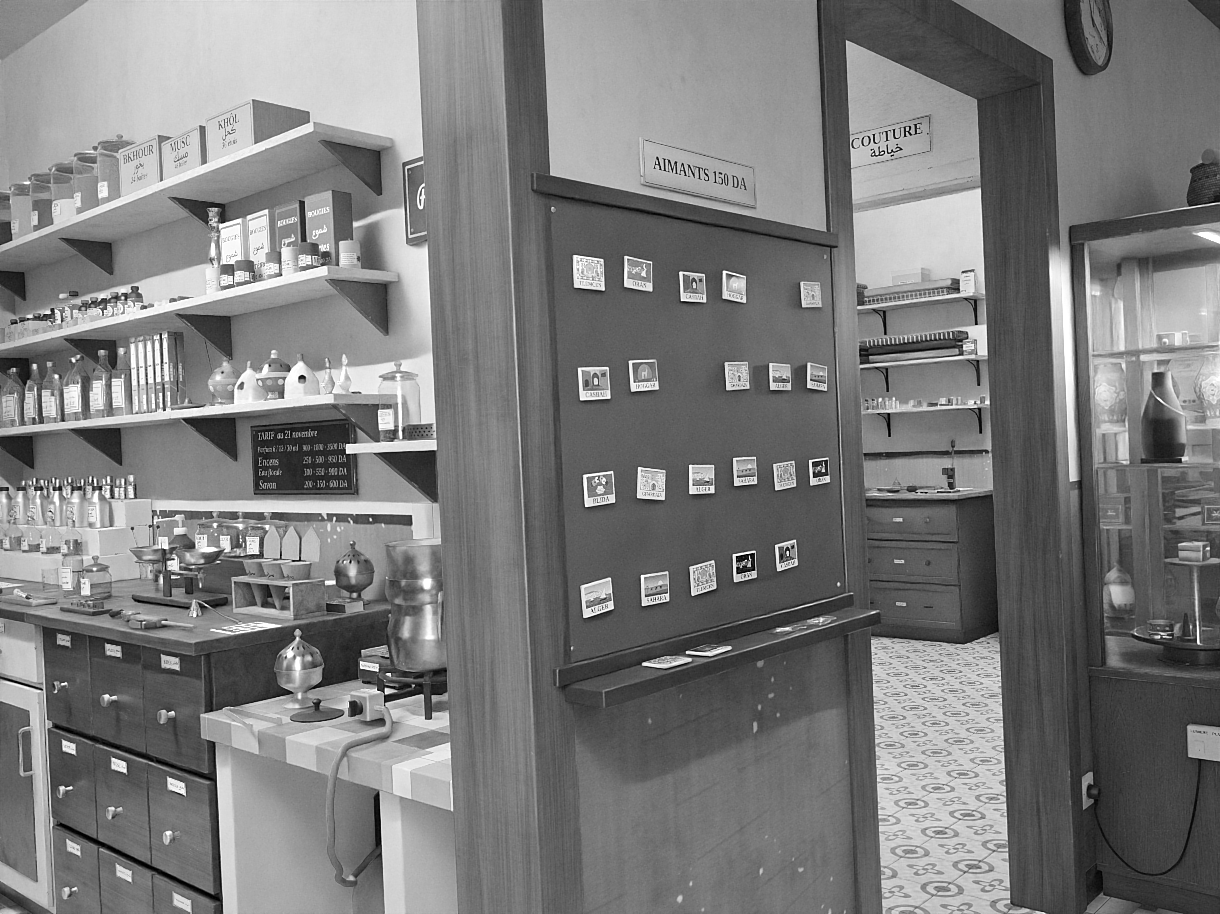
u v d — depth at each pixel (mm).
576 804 1530
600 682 1520
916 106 3820
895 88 3869
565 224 1544
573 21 1585
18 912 3229
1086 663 3003
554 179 1519
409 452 2644
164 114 3546
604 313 1599
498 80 1471
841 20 2113
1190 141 3872
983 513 6748
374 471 2873
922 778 4085
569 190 1541
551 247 1523
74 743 2830
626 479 1624
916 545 6659
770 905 1885
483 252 1503
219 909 2390
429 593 2223
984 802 3798
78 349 3737
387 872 1956
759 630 1848
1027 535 2917
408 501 2783
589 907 1560
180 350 3278
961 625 6504
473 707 1551
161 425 3636
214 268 2998
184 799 2449
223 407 2957
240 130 2861
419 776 1844
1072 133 3032
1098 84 3195
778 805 1910
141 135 3654
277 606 2694
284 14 3072
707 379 1775
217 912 2386
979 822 3610
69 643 2826
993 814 3678
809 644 1840
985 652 6283
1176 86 3765
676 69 1756
